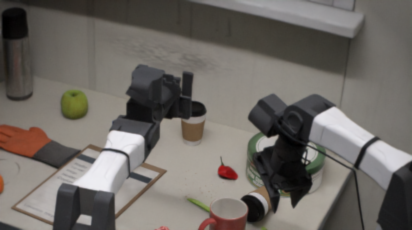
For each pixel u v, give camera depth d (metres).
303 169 1.570
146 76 1.455
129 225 1.793
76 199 1.288
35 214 1.803
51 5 2.164
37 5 2.184
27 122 2.124
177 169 1.972
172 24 2.038
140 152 1.417
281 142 1.479
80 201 1.306
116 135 1.412
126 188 1.894
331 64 1.909
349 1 1.786
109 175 1.319
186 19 2.011
